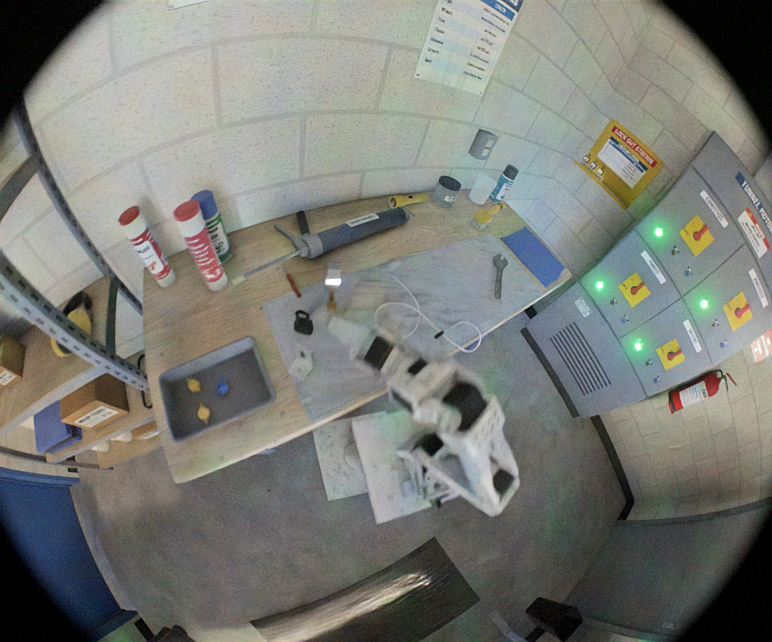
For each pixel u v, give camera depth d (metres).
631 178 0.831
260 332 0.519
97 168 0.232
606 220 1.109
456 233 0.826
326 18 0.247
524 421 1.517
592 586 0.765
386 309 0.613
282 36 0.253
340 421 1.292
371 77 0.429
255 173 0.529
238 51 0.240
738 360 0.441
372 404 1.387
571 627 0.516
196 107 0.297
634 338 1.012
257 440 0.416
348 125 0.539
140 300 0.588
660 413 1.030
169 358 0.437
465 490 0.255
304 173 0.613
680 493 0.770
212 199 0.433
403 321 0.607
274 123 0.437
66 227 0.250
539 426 1.519
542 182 1.275
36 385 0.224
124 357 0.699
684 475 0.772
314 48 0.308
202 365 0.446
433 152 0.757
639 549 0.728
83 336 0.276
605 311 1.154
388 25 0.302
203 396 0.423
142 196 0.371
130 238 0.346
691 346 0.670
